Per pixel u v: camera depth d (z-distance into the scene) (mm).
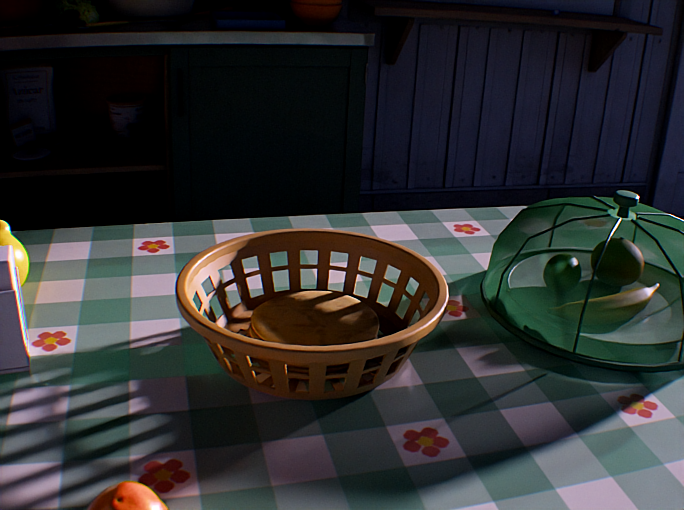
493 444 698
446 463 667
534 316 867
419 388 774
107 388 714
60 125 2437
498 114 3082
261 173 2211
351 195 2334
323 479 631
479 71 2975
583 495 639
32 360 740
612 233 882
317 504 602
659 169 3440
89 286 903
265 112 2140
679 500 639
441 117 3001
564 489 645
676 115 3343
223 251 852
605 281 1014
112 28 1942
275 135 2178
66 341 782
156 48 1977
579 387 800
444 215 1241
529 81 3068
